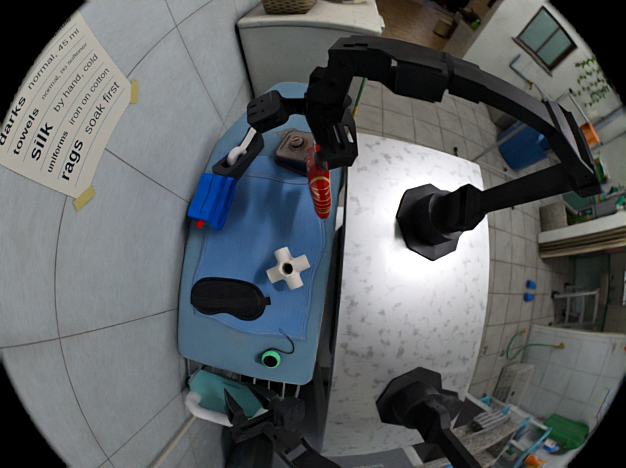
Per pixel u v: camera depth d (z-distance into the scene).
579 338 0.620
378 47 0.126
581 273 1.367
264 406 0.340
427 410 0.338
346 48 0.135
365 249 0.491
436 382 0.446
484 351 1.314
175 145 0.376
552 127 0.089
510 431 0.467
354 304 0.473
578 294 1.001
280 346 0.469
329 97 0.198
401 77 0.130
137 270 0.322
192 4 0.166
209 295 0.460
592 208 0.900
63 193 0.124
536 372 1.025
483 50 0.968
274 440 0.248
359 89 0.652
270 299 0.481
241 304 0.460
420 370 0.450
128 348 0.273
